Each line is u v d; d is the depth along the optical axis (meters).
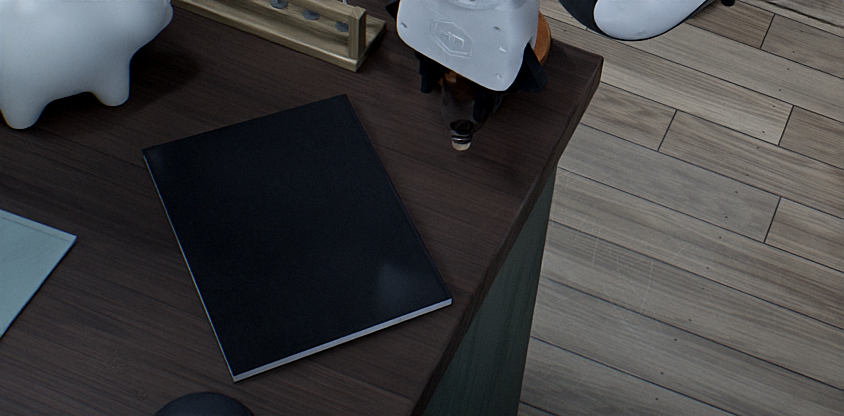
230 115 1.252
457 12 1.089
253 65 1.296
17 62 1.150
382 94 1.300
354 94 1.294
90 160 1.192
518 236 1.376
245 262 1.138
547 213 1.487
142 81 1.260
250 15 1.322
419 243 1.182
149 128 1.226
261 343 1.091
